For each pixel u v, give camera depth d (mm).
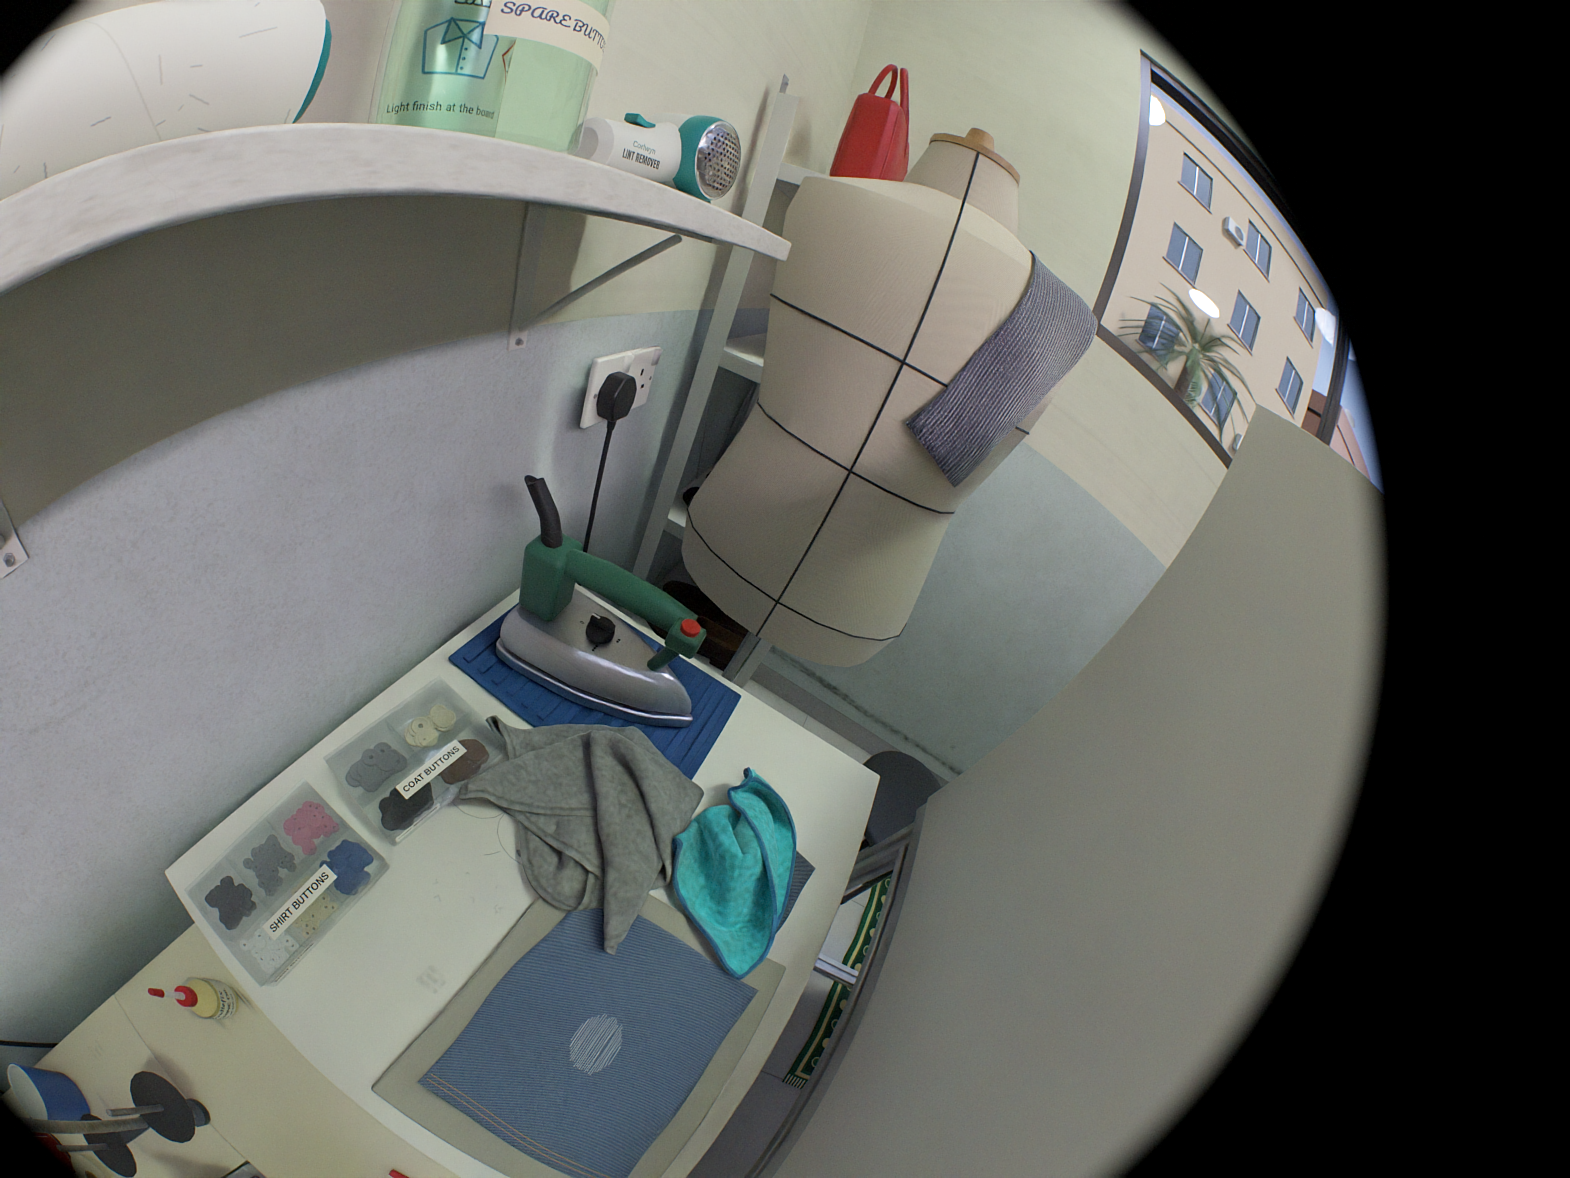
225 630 302
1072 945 153
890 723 1469
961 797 439
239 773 372
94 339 127
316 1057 215
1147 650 231
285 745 421
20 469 115
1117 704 248
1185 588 196
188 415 204
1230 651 123
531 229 338
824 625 545
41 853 158
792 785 504
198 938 303
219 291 178
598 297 477
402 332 310
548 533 463
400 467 389
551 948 332
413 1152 210
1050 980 149
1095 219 436
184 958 278
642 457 836
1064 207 478
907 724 1427
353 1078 212
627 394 532
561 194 119
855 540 484
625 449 759
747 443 548
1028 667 1069
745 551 568
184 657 274
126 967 251
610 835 393
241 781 379
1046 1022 122
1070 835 230
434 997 288
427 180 84
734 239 228
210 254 159
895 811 920
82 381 132
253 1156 132
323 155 60
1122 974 93
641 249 481
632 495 895
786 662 1617
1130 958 95
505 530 592
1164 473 593
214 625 290
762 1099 704
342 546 377
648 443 824
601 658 494
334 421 305
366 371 304
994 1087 112
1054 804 273
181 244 141
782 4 294
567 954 330
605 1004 301
